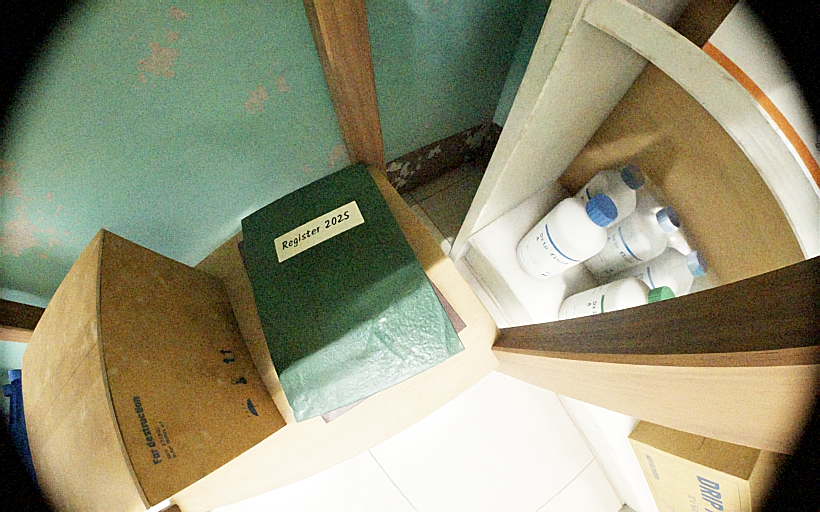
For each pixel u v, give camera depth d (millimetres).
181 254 272
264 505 306
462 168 582
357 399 169
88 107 67
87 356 63
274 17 123
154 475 56
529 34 250
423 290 199
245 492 167
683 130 149
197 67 118
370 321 191
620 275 292
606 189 240
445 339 185
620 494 278
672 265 197
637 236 223
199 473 82
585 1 56
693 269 170
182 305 163
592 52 96
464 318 243
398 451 367
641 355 57
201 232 274
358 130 246
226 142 202
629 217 237
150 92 104
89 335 67
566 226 220
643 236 216
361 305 195
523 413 384
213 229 287
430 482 341
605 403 84
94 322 70
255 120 205
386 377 175
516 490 323
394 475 348
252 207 310
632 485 199
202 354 156
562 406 382
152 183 167
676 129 157
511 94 375
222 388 155
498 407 391
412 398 216
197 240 278
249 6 102
